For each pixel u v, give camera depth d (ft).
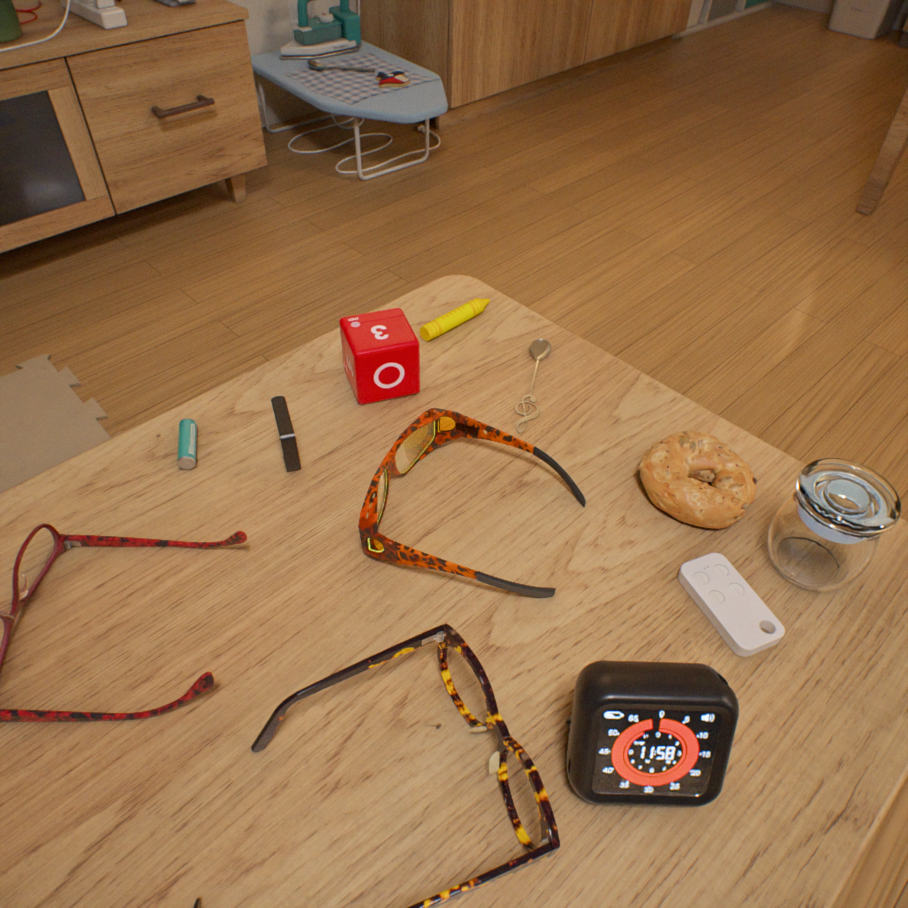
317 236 5.482
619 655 1.598
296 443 1.891
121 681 1.528
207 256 5.241
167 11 4.778
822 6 10.273
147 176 5.019
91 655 1.568
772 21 9.917
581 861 1.305
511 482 1.957
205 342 4.519
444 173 6.305
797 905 1.264
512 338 2.419
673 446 1.928
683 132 7.081
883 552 1.819
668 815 1.364
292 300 4.869
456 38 6.330
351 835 1.327
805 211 5.961
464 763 1.424
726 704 1.245
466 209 5.845
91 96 4.508
